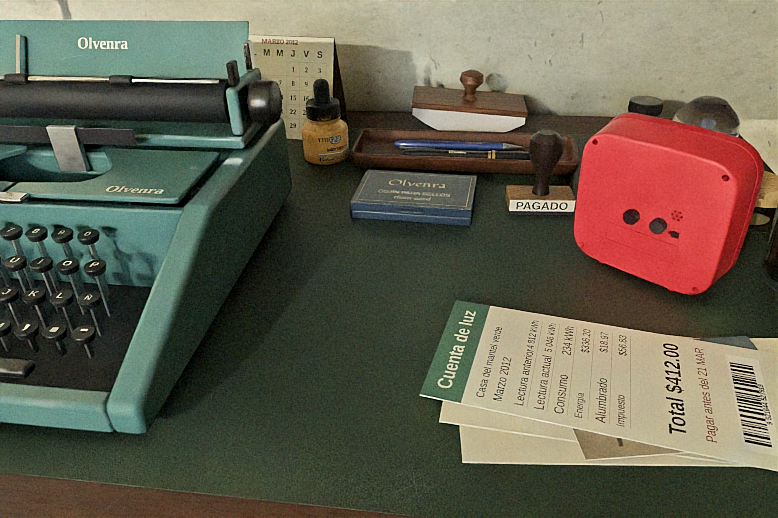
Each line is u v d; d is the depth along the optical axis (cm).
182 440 36.1
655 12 74.0
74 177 52.2
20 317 41.7
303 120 73.8
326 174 66.1
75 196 43.0
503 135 69.9
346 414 37.5
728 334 42.8
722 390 37.6
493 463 34.2
